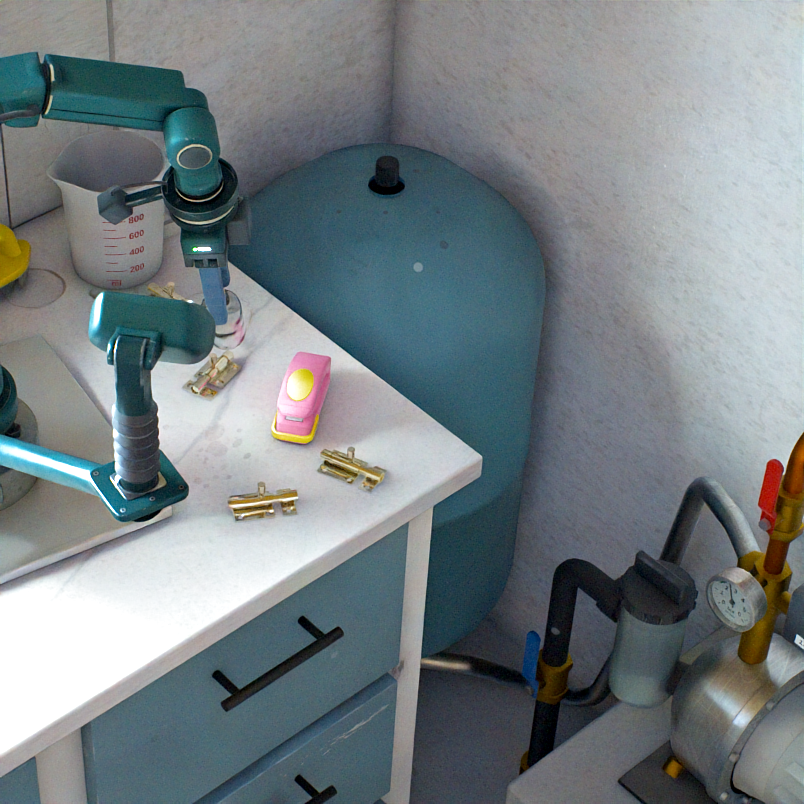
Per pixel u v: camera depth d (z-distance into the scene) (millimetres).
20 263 2279
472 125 2644
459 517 2565
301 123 2647
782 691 2283
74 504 2042
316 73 2615
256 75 2539
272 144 2630
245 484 2094
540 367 2762
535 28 2472
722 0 2225
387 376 2376
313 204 2418
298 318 2288
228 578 1998
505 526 2679
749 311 2408
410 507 2092
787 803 2255
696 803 2411
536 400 2802
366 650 2238
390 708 2348
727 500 2348
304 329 2275
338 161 2480
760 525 2145
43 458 1742
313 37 2575
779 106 2230
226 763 2159
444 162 2493
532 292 2462
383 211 2408
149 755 2046
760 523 2144
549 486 2868
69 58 1812
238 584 1993
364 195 2428
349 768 2357
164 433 2143
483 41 2555
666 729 2500
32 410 2138
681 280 2473
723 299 2432
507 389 2482
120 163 2319
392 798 2524
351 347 2365
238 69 2511
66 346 2235
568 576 2407
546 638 2502
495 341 2412
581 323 2654
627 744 2480
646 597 2291
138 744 2021
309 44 2577
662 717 2513
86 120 1821
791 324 2364
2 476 2003
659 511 2704
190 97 1836
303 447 2138
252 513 2061
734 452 2539
